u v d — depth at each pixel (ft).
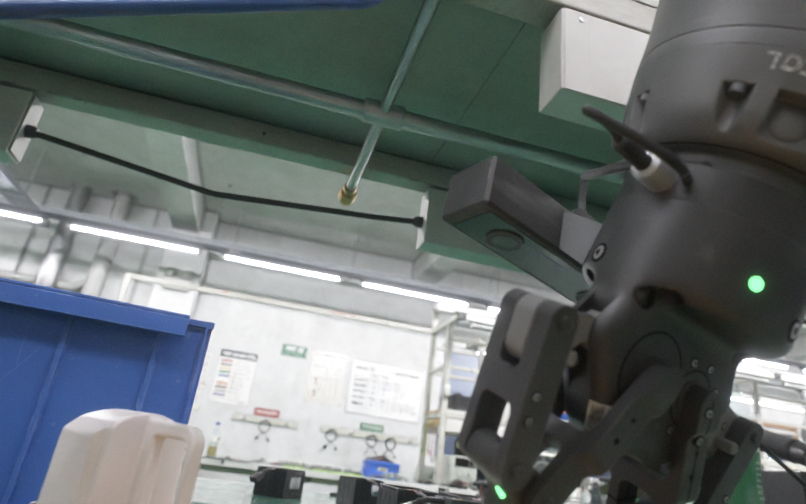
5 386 1.254
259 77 1.985
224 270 21.894
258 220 22.002
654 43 0.719
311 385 21.221
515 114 2.314
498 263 2.716
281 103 2.439
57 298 1.304
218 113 2.536
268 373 20.967
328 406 21.123
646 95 0.693
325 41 2.047
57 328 1.330
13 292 1.273
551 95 1.533
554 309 0.549
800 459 2.784
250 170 18.181
